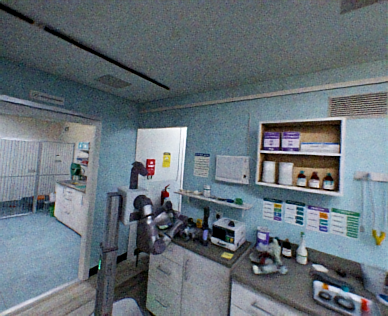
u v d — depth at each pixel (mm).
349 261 1335
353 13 947
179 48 1362
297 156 1588
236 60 1474
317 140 1512
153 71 1773
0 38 1390
